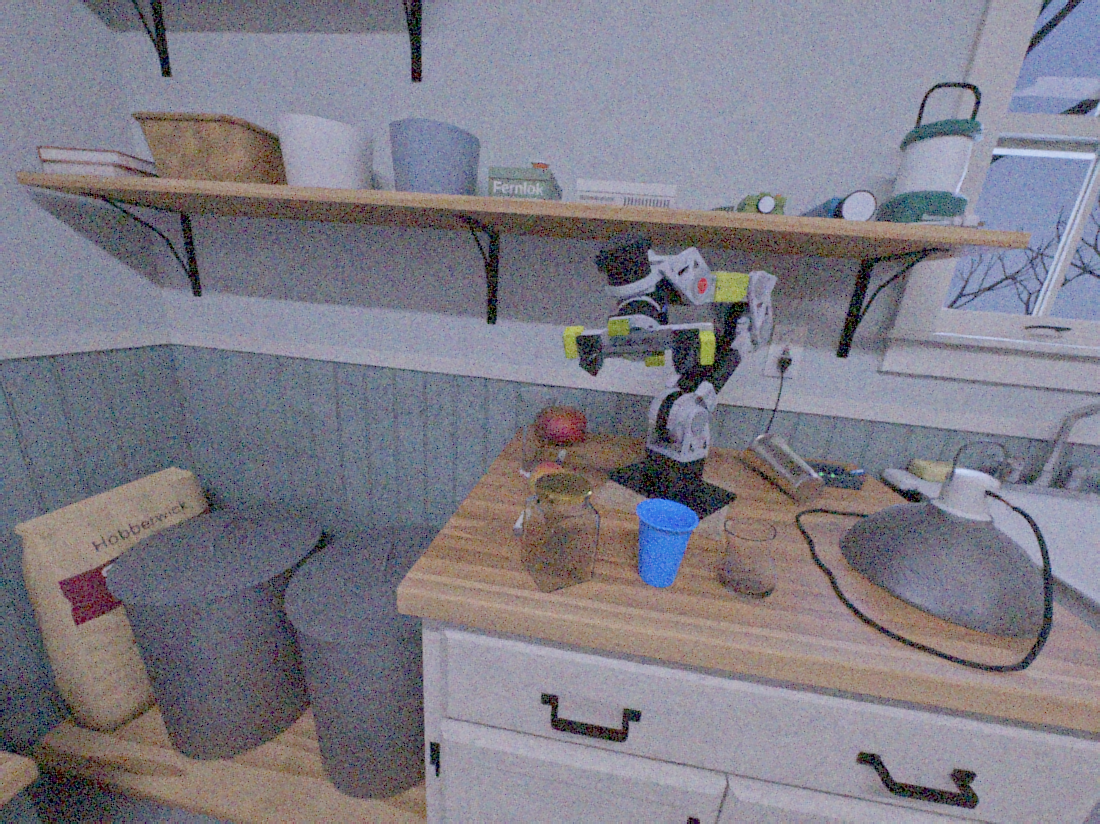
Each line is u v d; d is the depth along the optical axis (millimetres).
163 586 770
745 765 462
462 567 474
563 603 431
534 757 504
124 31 894
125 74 919
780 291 863
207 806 808
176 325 1078
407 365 1014
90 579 837
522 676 469
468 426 1045
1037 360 821
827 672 390
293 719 971
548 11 782
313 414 1096
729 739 455
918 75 734
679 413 602
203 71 895
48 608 814
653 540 448
